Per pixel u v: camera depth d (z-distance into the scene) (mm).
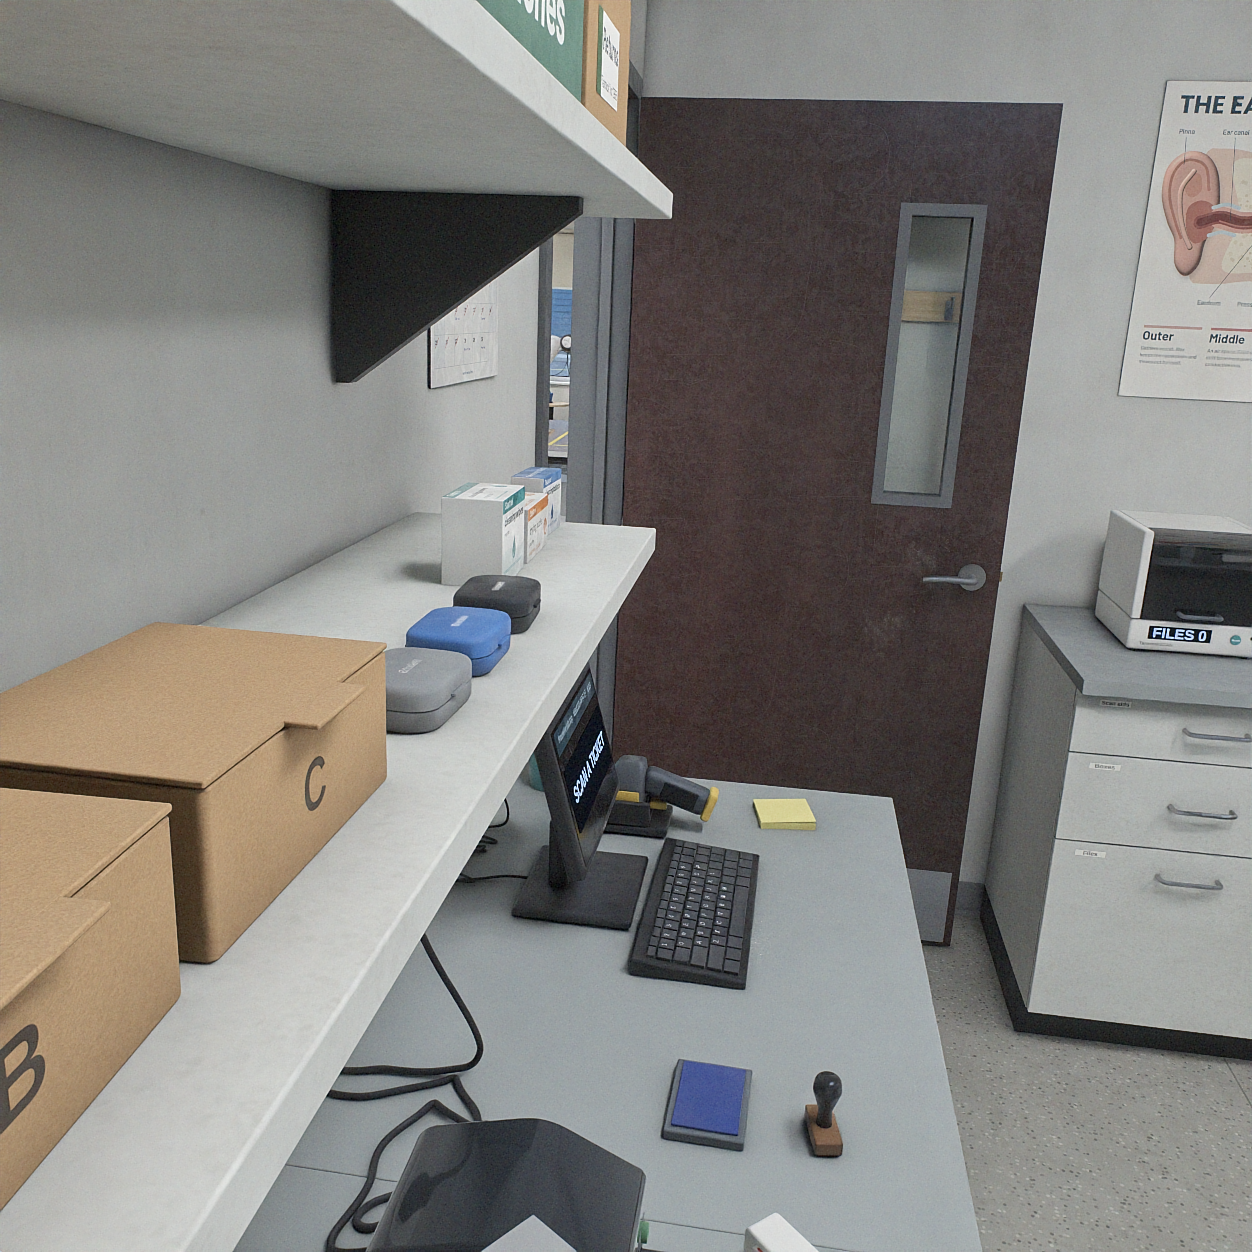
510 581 851
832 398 2661
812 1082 1057
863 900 1390
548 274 1805
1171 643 2491
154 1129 319
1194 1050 2589
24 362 608
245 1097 333
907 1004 1183
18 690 455
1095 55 2571
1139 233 2651
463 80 467
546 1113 1002
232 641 530
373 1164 926
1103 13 2547
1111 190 2637
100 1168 304
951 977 2851
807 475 2716
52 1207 290
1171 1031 2585
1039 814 2580
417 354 1243
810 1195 921
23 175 595
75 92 535
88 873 316
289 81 485
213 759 396
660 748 2955
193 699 453
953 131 2476
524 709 661
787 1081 1056
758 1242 788
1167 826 2389
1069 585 2883
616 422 2802
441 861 484
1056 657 2531
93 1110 325
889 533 2722
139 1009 350
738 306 2640
